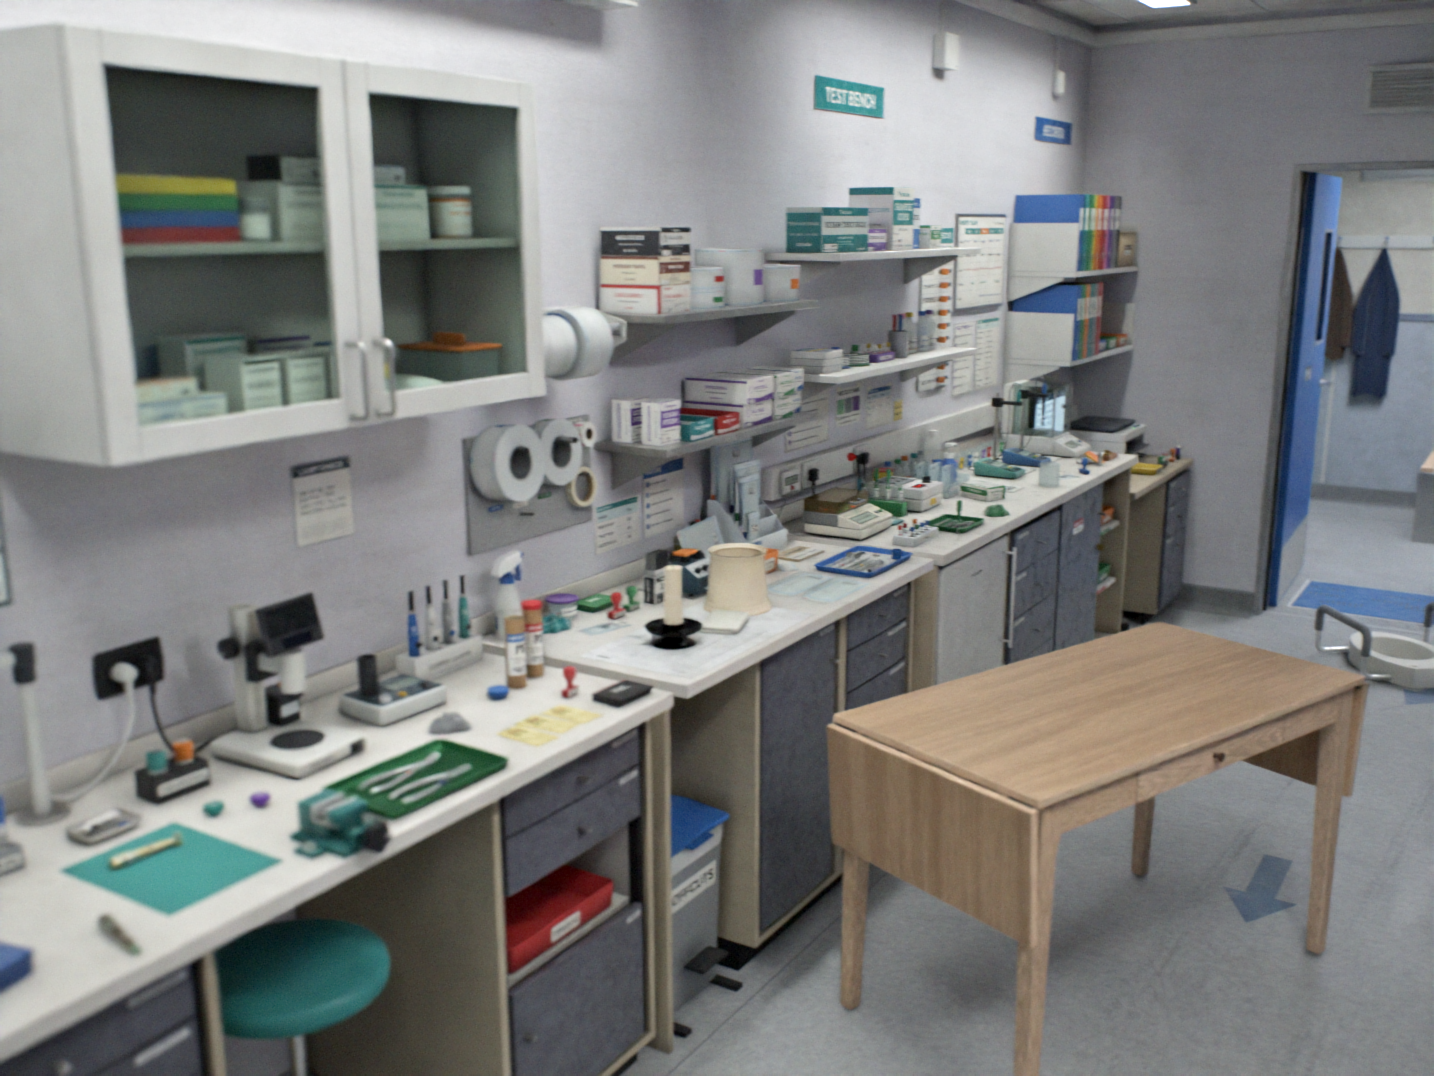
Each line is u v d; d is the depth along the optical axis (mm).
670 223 3672
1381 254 8747
